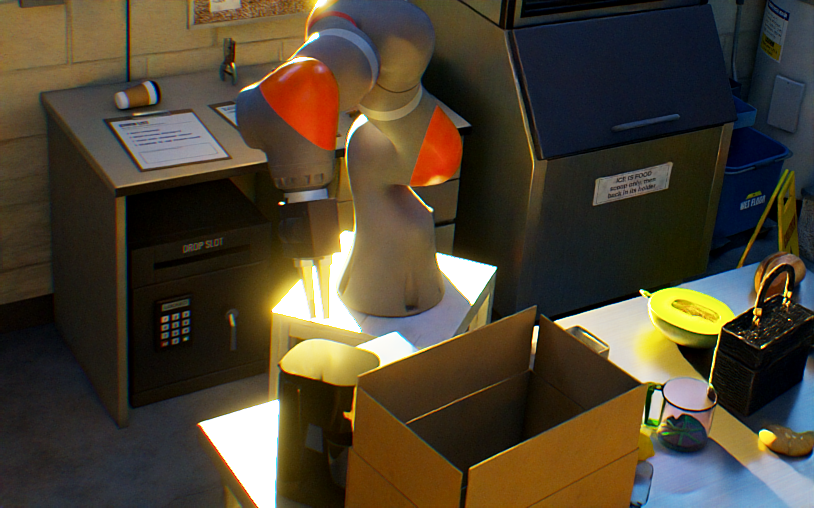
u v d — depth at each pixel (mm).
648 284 4436
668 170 4271
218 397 3865
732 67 5141
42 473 3488
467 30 4078
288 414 2162
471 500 1895
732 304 2985
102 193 3477
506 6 3891
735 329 2606
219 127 3715
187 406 3809
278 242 4166
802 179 5247
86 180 3569
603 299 4330
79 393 3792
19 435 3603
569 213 4078
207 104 3830
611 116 4049
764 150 5133
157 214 3743
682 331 2739
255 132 2191
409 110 2746
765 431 2556
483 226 4177
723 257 5013
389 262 2967
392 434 1974
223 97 3885
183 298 3703
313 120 2179
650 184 4246
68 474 3499
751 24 5426
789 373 2701
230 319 3798
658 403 2618
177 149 3556
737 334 2597
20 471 3483
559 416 2284
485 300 3239
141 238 3622
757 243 5148
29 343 3960
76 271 3773
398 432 1961
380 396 2067
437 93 4273
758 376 2590
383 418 1981
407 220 2964
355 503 2087
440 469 1906
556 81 3956
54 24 3708
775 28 5132
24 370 3847
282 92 2168
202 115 3764
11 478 3456
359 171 2911
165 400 3819
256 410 2424
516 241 4042
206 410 3806
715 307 2823
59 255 3884
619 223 4232
